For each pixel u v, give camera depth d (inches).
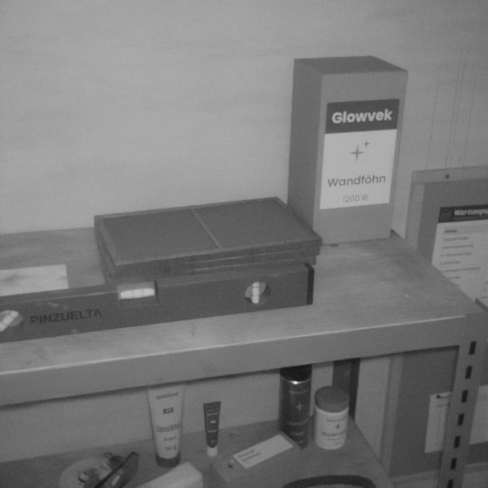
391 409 59.55
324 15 45.99
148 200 48.03
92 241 45.50
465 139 51.98
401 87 42.67
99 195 47.09
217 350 35.05
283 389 52.52
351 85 41.82
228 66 45.79
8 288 39.85
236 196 49.44
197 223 44.94
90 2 42.39
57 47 42.92
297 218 45.57
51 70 43.35
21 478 51.53
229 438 55.57
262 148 48.52
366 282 41.10
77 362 33.62
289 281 37.75
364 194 44.85
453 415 40.36
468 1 47.94
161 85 45.25
